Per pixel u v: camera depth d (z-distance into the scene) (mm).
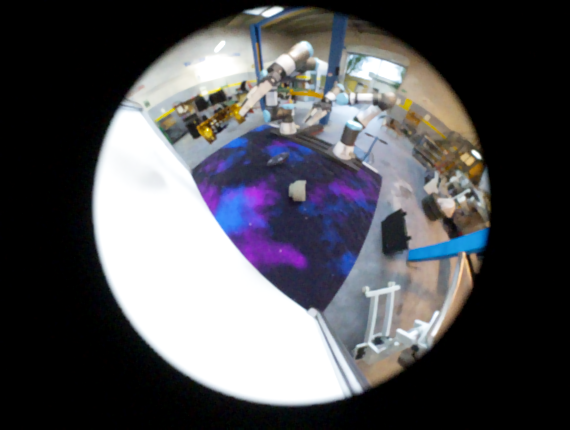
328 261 334
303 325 161
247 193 469
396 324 512
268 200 451
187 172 510
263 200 451
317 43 2437
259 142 688
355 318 682
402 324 482
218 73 2480
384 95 203
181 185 288
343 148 499
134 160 74
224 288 128
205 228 254
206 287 99
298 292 285
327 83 1583
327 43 2227
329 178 513
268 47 2510
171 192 188
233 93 4000
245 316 102
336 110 4016
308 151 623
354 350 437
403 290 731
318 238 374
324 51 2841
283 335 103
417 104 2199
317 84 4167
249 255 343
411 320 464
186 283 75
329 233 383
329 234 381
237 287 158
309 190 476
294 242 368
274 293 247
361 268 962
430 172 1570
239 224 398
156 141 221
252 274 265
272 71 159
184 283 73
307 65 205
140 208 67
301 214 420
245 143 693
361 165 579
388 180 1630
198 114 2238
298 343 96
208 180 519
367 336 476
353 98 297
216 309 79
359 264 987
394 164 1936
